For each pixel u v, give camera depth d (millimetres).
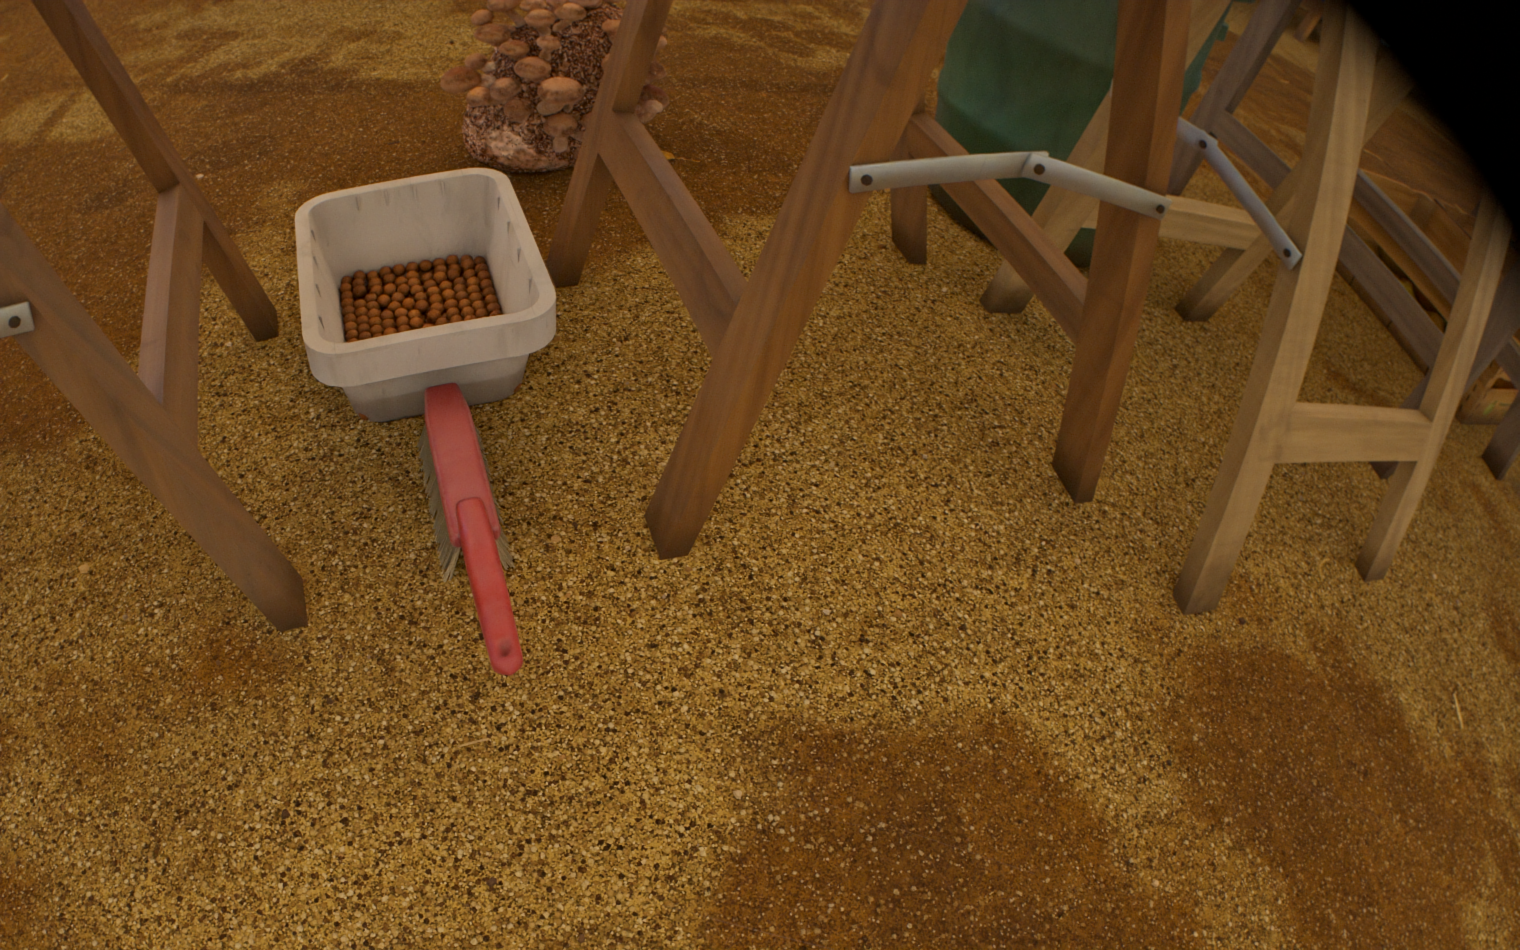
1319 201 421
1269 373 537
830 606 720
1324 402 877
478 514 671
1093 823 641
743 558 739
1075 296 619
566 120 895
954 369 845
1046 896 619
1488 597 756
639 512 758
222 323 879
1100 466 729
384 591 727
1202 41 477
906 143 778
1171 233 748
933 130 727
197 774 663
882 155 437
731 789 656
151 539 756
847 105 431
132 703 689
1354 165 396
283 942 612
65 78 1267
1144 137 429
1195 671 699
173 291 613
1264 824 638
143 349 583
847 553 742
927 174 447
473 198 832
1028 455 797
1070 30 651
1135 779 656
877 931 612
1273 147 1265
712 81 1124
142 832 644
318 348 696
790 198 502
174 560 746
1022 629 713
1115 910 613
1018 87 750
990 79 771
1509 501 841
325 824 647
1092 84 693
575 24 855
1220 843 632
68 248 973
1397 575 759
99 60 549
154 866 634
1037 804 649
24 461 807
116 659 706
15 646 714
